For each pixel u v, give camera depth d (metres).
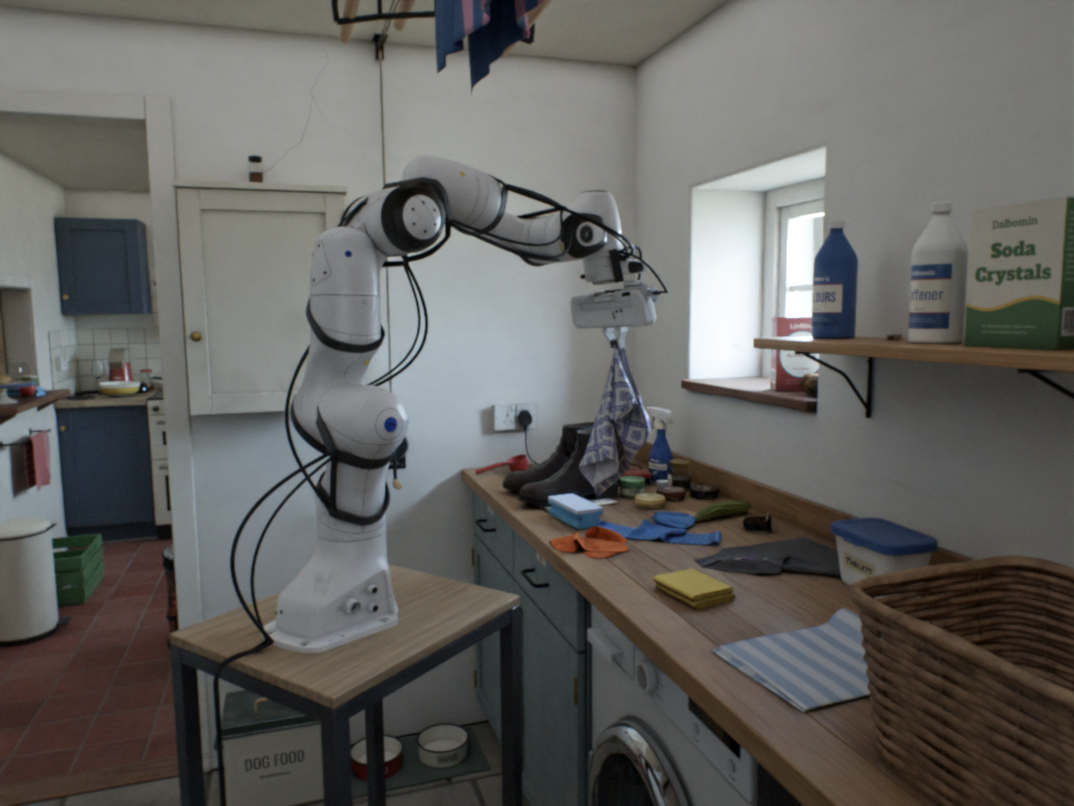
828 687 1.050
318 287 1.184
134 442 4.744
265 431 2.356
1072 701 0.640
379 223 1.197
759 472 2.016
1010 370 1.302
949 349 1.146
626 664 1.469
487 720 2.739
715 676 1.098
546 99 2.517
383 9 2.091
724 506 1.917
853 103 1.628
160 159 2.178
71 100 2.098
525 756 2.106
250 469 2.355
